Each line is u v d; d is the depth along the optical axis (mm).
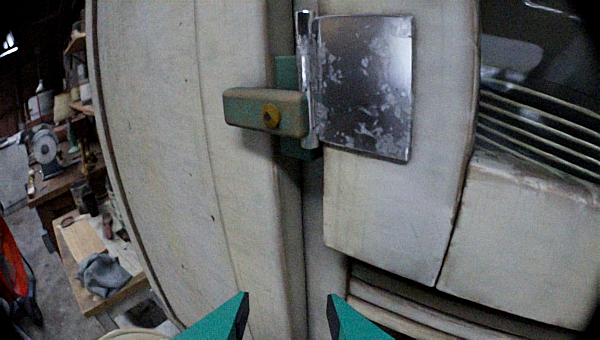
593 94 198
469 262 85
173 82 174
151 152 237
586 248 53
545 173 67
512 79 230
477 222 79
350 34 82
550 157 99
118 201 390
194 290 307
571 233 57
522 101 128
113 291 643
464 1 58
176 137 195
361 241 113
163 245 318
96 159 1358
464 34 63
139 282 702
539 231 65
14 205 2437
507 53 268
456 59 67
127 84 231
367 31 79
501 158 78
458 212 83
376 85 84
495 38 271
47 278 1575
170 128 197
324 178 113
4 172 2244
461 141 75
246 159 140
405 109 81
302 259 166
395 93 81
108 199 1129
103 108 311
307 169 144
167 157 217
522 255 71
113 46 235
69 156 1494
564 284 60
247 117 112
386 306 145
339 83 92
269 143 126
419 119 81
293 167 139
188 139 184
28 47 2497
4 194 2275
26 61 2534
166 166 224
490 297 82
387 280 139
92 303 594
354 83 88
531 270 69
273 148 126
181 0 141
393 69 79
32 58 2612
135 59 204
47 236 1061
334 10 84
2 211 2450
